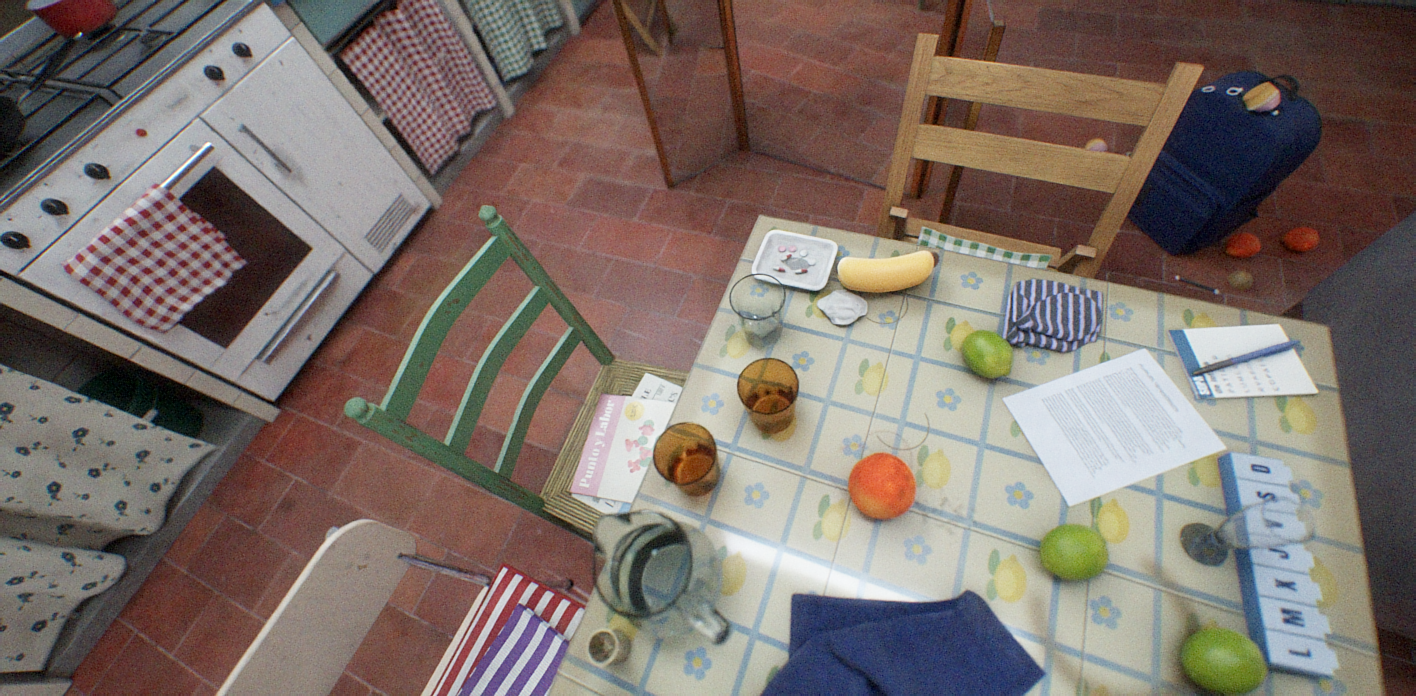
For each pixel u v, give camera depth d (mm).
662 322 1751
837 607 606
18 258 1154
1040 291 768
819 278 832
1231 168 1367
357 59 1765
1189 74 815
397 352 1846
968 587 601
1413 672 1056
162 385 1847
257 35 1460
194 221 1378
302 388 1827
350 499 1593
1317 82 1873
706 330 1712
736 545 660
